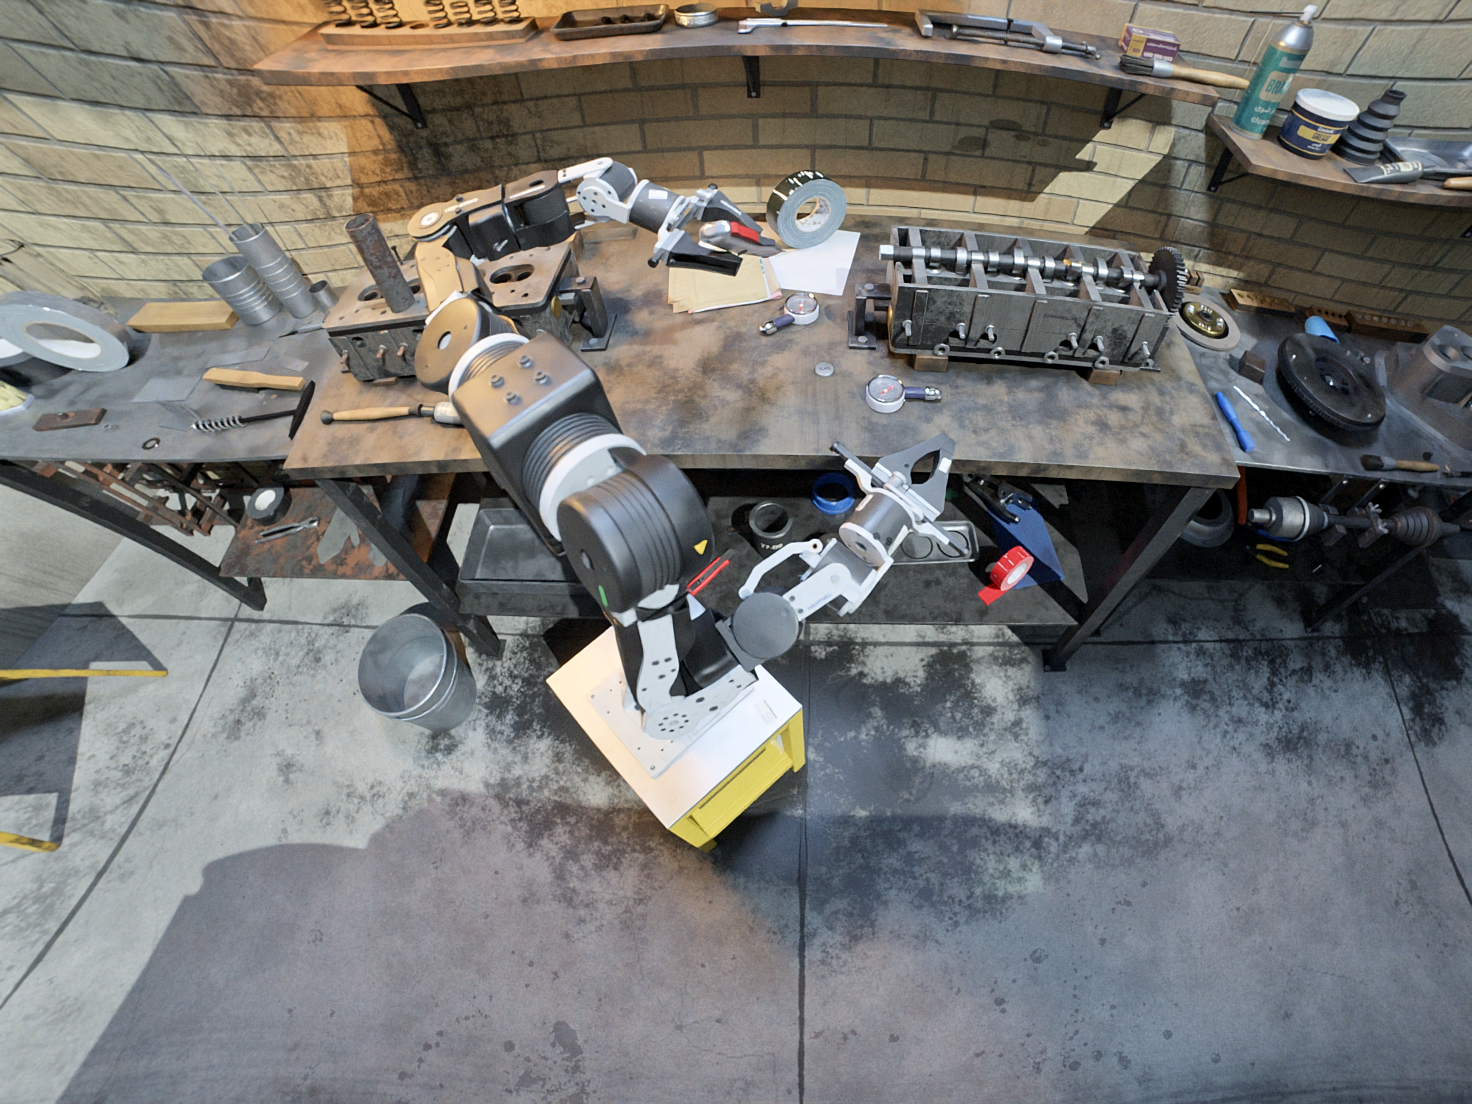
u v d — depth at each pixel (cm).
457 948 131.4
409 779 150.5
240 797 143.3
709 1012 129.5
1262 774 158.5
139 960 124.5
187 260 121.3
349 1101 113.6
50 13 87.6
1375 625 182.0
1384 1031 125.6
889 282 100.3
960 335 93.4
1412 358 114.0
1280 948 135.5
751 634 62.9
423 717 143.3
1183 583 187.0
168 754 147.5
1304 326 130.3
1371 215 113.6
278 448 102.5
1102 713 167.1
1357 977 131.3
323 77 76.3
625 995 130.1
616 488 48.3
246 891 132.3
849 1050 126.5
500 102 99.1
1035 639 176.9
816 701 166.9
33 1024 119.2
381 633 146.5
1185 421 100.1
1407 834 148.8
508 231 67.5
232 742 150.4
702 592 151.4
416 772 151.6
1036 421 98.0
